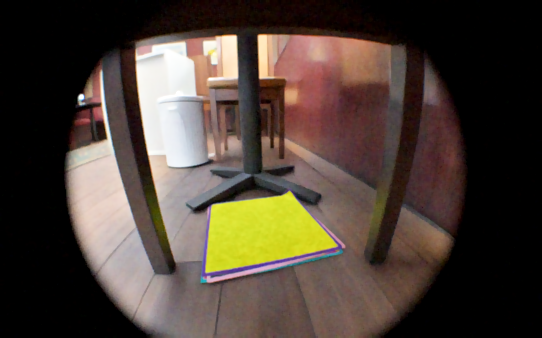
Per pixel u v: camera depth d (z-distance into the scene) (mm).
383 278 264
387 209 260
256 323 211
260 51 1259
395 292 235
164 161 1129
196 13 172
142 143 231
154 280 271
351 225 415
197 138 950
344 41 755
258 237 372
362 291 246
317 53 1080
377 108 601
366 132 678
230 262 306
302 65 1404
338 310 221
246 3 172
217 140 1021
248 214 463
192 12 172
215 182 726
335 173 800
